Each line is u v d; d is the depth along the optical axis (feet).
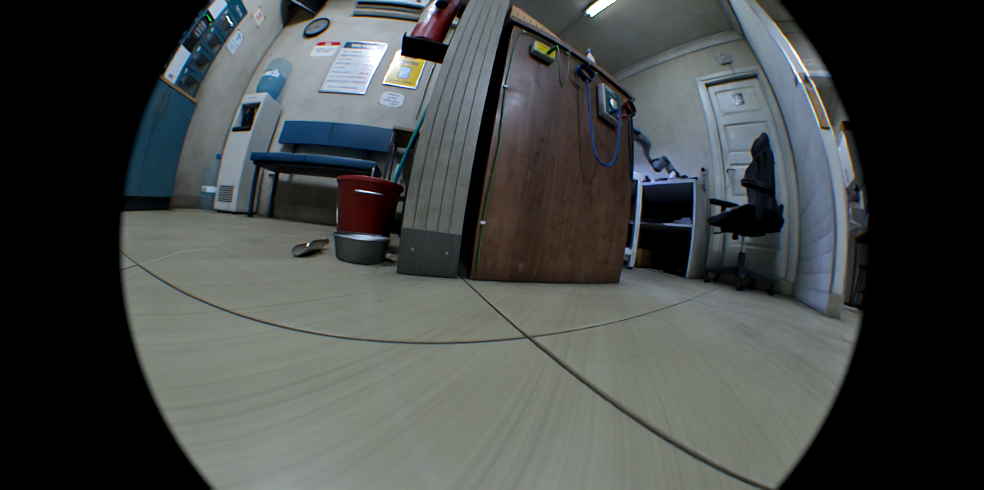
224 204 2.316
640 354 0.577
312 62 3.468
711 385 0.316
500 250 1.512
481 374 0.457
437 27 1.272
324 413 0.210
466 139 1.356
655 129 6.267
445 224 1.367
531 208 1.579
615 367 0.507
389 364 0.417
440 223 1.353
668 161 4.770
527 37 1.408
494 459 0.218
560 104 1.607
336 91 4.093
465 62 1.266
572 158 1.700
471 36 1.246
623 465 0.178
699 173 4.780
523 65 1.428
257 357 0.229
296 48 2.971
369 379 0.344
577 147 1.716
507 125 1.434
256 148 2.853
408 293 0.955
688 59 4.004
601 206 1.896
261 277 0.587
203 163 1.762
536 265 1.649
